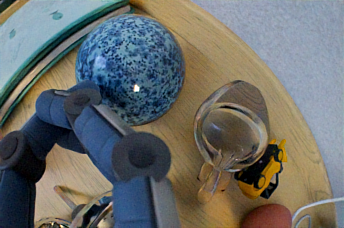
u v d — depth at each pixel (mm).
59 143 59
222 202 140
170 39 95
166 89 105
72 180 114
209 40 142
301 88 115
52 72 127
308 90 108
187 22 140
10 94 96
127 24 77
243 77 148
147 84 92
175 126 145
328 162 128
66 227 94
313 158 128
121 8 138
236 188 146
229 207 140
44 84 122
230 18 122
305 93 114
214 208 137
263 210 115
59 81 127
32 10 89
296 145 145
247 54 121
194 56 167
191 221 129
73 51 137
